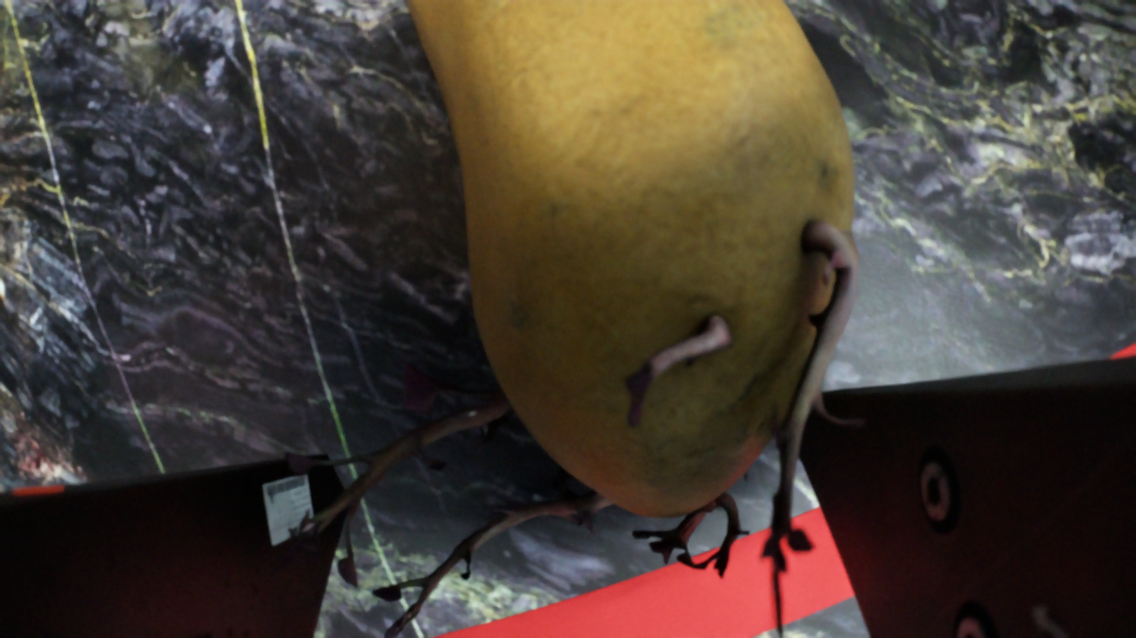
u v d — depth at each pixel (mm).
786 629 123
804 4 106
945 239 110
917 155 108
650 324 67
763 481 119
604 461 81
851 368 115
